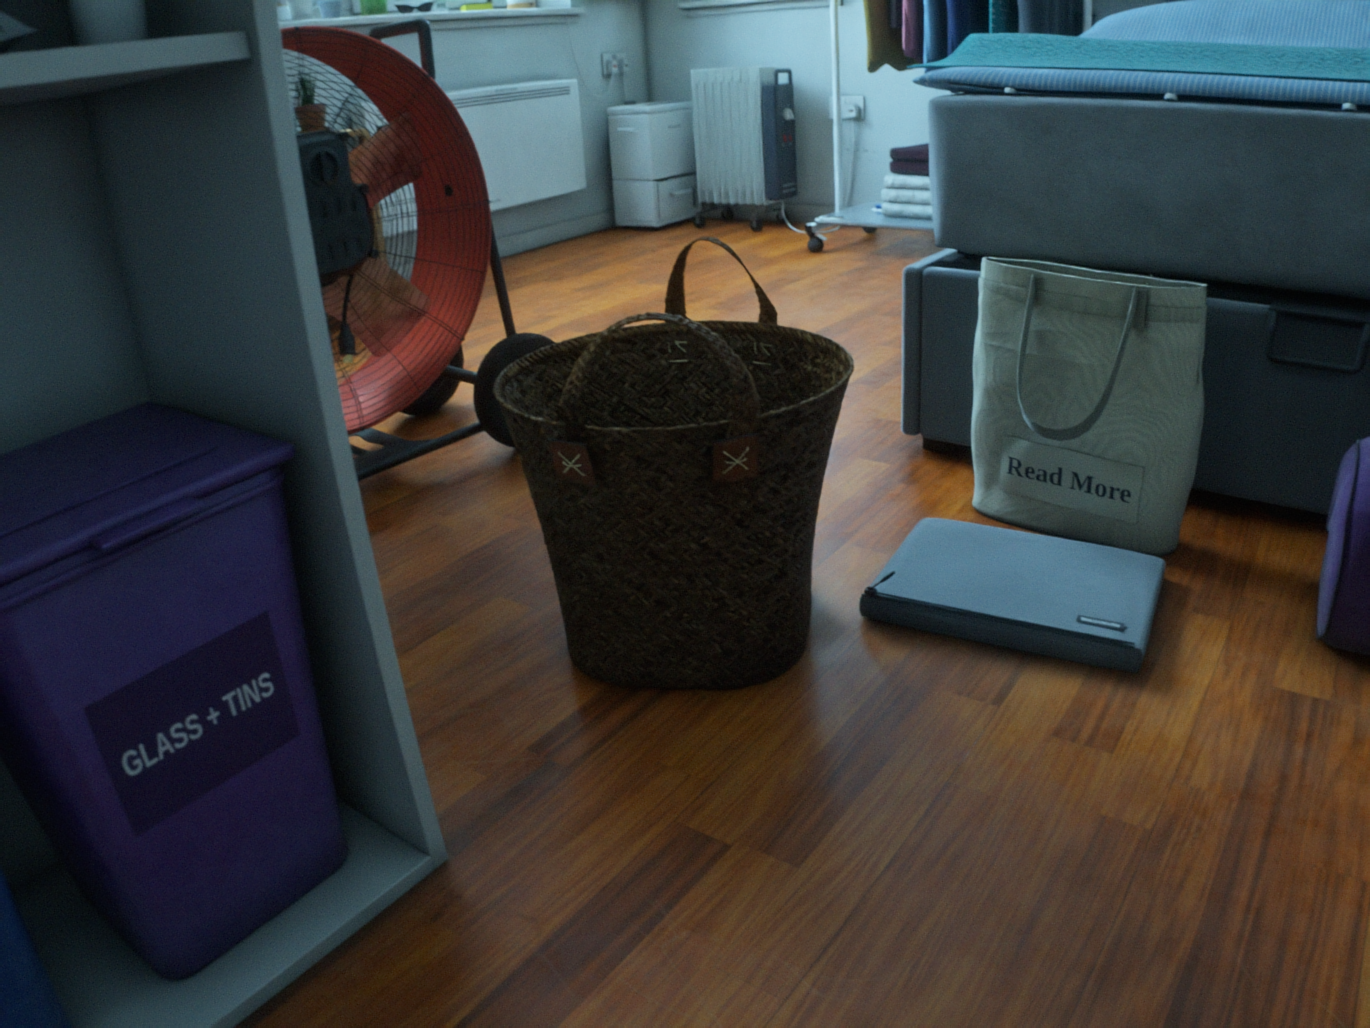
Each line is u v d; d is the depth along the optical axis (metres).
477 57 3.368
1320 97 1.196
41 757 0.611
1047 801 0.922
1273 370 1.320
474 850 0.907
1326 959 0.714
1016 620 1.152
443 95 1.594
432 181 1.805
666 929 0.812
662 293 2.937
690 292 2.927
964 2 2.762
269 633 0.739
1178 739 0.985
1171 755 0.964
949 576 1.259
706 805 0.953
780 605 1.103
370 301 1.727
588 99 3.866
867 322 2.518
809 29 3.639
